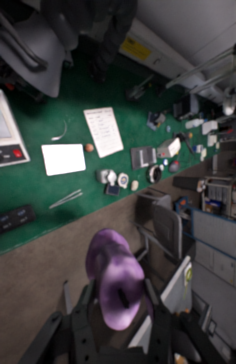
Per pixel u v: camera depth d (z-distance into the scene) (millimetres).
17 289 917
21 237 337
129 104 563
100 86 462
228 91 669
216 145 1566
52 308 1087
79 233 1206
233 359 1720
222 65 735
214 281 2688
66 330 84
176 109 821
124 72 532
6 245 318
